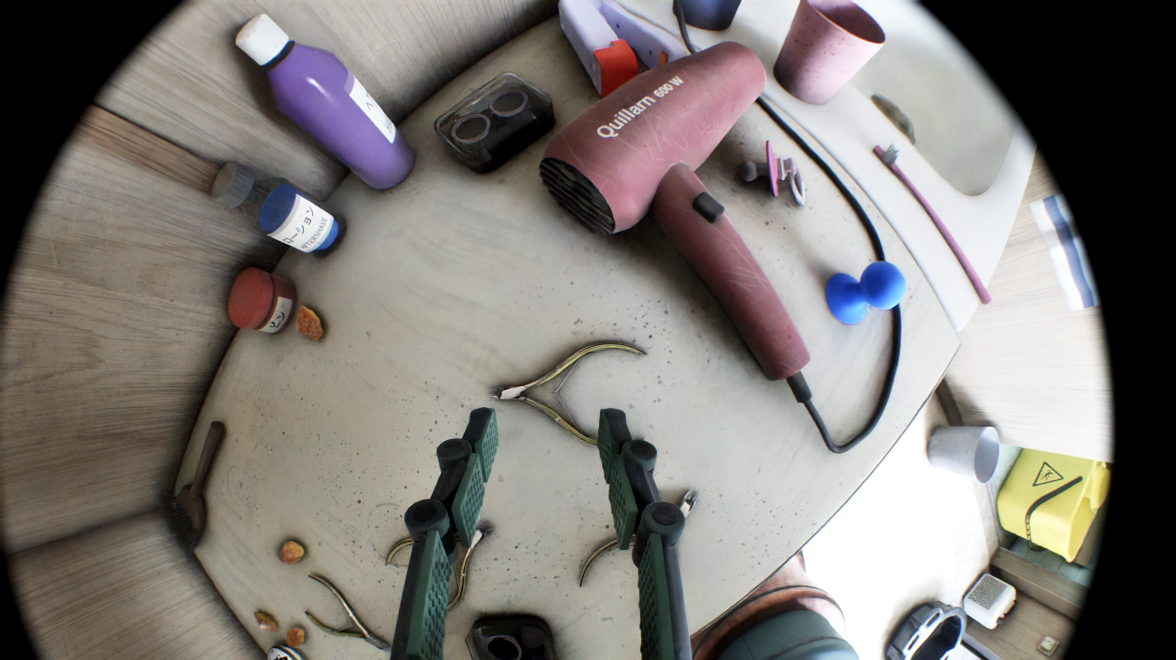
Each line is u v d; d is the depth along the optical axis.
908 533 0.871
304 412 0.248
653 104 0.127
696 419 0.210
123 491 0.217
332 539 0.257
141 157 0.079
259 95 0.114
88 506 0.172
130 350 0.158
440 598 0.098
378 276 0.228
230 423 0.264
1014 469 0.723
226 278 0.207
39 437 0.096
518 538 0.233
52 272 0.065
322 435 0.247
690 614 0.223
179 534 0.284
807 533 0.206
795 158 0.178
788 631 0.463
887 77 0.236
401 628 0.082
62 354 0.097
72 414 0.124
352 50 0.130
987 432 0.610
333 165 0.208
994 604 0.644
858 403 0.192
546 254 0.212
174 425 0.251
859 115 0.158
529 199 0.209
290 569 0.270
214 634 0.263
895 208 0.167
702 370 0.207
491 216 0.213
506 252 0.215
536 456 0.226
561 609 0.235
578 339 0.215
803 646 0.414
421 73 0.184
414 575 0.092
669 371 0.210
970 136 0.184
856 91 0.154
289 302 0.231
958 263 0.160
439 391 0.230
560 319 0.215
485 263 0.217
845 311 0.181
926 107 0.226
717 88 0.126
